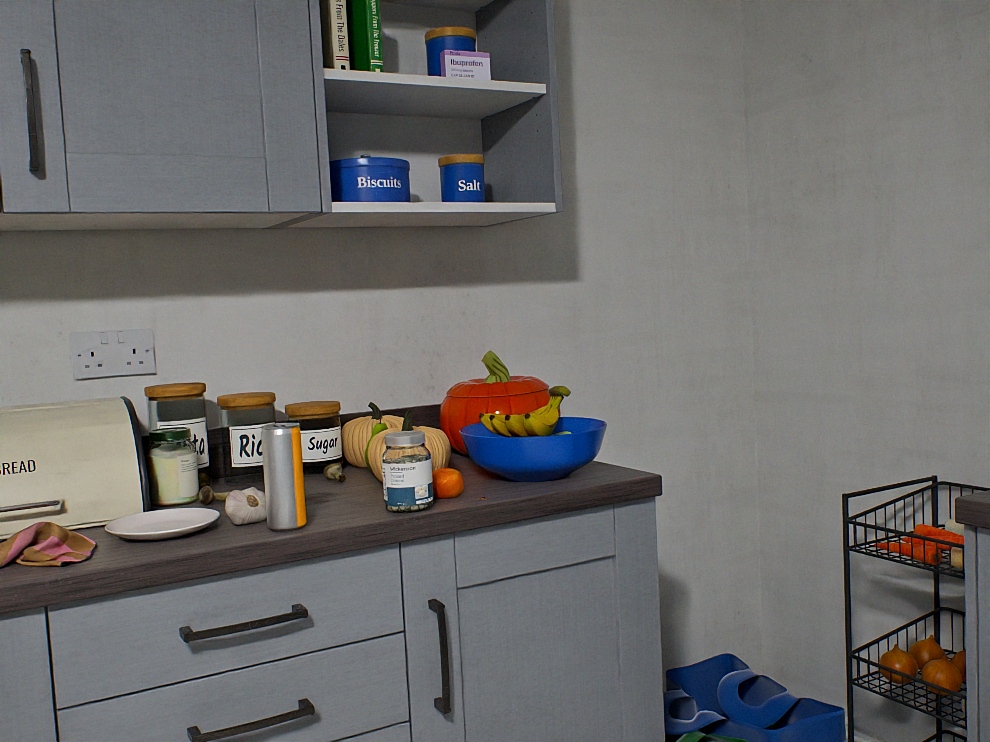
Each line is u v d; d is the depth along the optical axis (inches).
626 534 67.02
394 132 80.70
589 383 92.78
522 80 78.01
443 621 58.78
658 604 68.64
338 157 78.43
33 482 58.45
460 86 71.46
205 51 62.38
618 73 93.01
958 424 82.00
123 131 60.18
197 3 62.02
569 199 90.87
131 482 60.75
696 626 100.49
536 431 66.20
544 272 89.85
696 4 97.29
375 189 71.25
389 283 82.41
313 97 65.55
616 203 93.49
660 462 97.34
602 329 93.27
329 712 56.97
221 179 62.80
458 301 85.65
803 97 93.89
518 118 79.03
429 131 82.24
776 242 98.52
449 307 85.25
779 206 97.76
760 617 104.84
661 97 95.62
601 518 65.95
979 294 79.34
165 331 73.68
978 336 79.72
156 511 60.01
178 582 52.48
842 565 94.35
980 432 80.26
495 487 65.91
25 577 48.79
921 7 81.85
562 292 90.89
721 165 99.69
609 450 94.23
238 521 57.64
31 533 51.61
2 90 56.50
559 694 65.33
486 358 79.86
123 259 72.02
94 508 59.56
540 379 81.24
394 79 68.91
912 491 86.58
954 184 80.51
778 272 98.61
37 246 69.19
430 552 59.77
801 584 99.31
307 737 56.38
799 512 98.75
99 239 71.17
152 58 60.84
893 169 85.60
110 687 50.99
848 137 89.59
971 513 54.42
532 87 74.43
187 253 74.24
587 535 65.44
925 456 85.10
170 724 52.56
